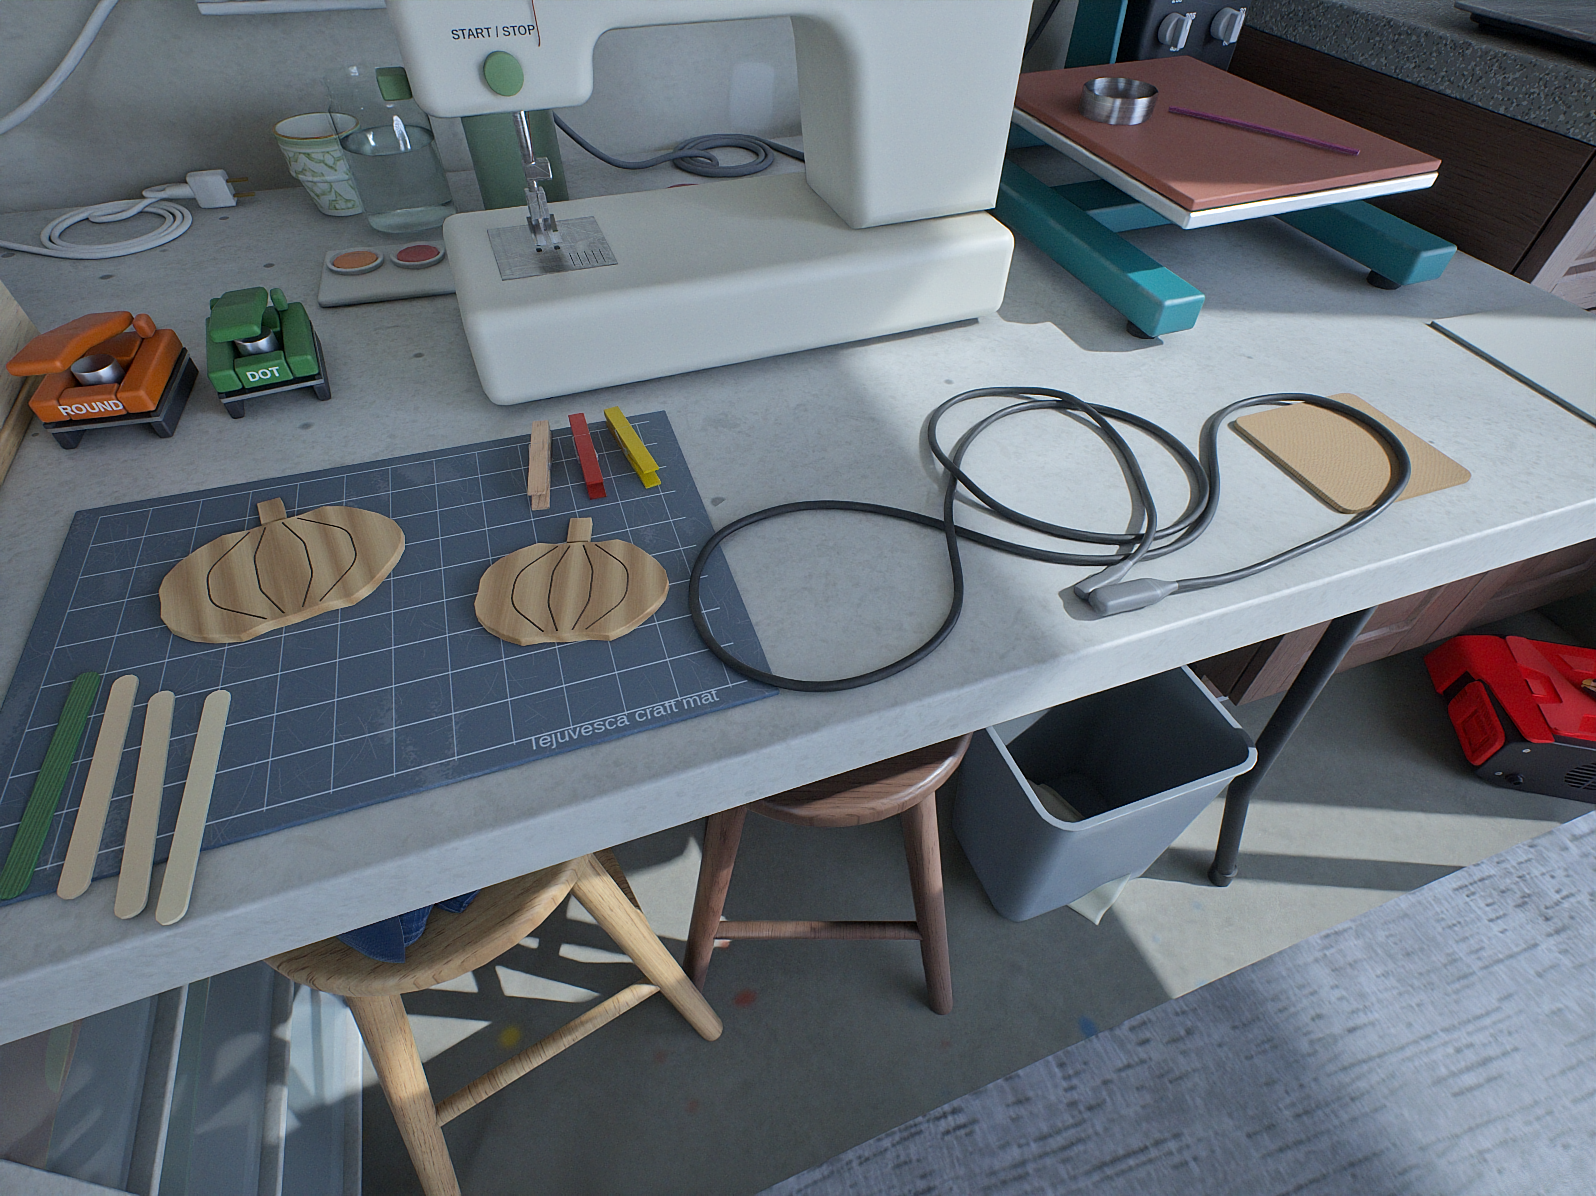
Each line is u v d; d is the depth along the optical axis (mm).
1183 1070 300
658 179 835
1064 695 444
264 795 353
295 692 390
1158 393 583
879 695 398
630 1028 977
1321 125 684
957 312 621
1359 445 537
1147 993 1014
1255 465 527
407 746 371
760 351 582
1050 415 562
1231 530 484
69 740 368
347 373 582
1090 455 532
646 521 477
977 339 630
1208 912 1084
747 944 1045
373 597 432
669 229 586
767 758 382
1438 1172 281
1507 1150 286
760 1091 935
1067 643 423
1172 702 1007
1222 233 766
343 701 387
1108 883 1068
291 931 345
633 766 369
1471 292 691
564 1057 955
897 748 420
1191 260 727
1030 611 437
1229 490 510
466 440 532
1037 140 869
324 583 430
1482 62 722
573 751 374
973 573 456
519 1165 885
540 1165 885
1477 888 349
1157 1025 310
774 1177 881
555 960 1028
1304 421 554
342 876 333
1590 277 751
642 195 626
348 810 351
